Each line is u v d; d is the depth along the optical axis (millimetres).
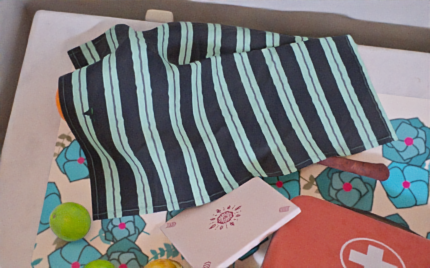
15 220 1018
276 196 946
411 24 1191
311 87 1083
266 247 1004
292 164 1026
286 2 1175
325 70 1089
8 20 1228
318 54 1094
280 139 1047
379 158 1048
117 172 1037
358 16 1188
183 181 994
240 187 999
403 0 1123
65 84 1010
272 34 1121
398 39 1246
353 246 901
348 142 1054
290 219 908
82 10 1291
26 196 1030
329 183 1035
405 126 1064
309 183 1035
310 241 892
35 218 1019
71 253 1001
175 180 993
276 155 1038
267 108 1072
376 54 1105
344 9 1172
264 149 1042
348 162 1023
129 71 1003
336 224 927
